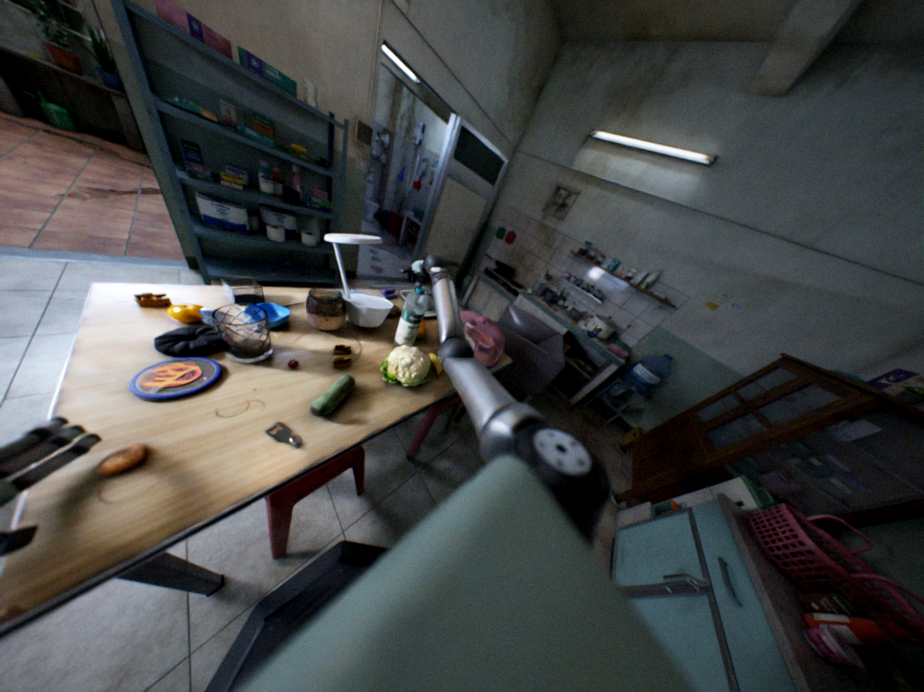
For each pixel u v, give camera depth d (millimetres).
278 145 1443
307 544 814
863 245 1388
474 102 2103
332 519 895
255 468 417
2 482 246
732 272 1769
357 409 597
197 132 1243
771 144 1551
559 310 2493
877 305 1390
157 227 1766
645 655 102
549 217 2671
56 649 519
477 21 1723
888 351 1391
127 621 577
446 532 109
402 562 96
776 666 561
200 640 598
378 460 1140
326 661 69
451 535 108
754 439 1115
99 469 331
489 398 339
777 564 767
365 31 1396
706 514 992
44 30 2060
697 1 1488
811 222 1496
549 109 2473
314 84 1281
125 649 551
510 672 81
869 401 866
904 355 1332
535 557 114
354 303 771
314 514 883
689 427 1576
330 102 1498
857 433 901
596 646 97
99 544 293
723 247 1779
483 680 77
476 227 3016
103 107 2449
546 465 212
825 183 1439
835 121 1383
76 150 2100
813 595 677
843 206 1411
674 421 1778
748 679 578
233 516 789
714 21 1537
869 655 647
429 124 3785
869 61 1285
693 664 676
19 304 996
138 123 1117
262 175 1369
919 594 748
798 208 1521
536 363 1598
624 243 2214
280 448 457
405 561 97
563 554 121
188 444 403
